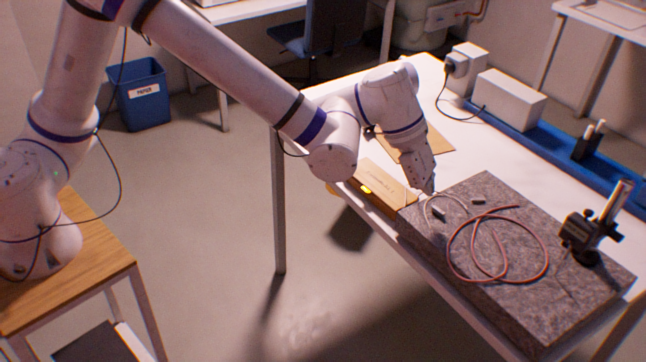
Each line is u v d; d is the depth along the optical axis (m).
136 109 3.023
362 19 3.044
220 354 1.986
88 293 1.228
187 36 0.872
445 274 1.149
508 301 1.033
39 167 1.146
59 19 1.040
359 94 1.058
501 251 1.135
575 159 1.470
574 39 3.279
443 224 1.199
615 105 3.200
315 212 2.615
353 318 2.128
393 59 3.962
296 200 2.682
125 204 2.627
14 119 2.601
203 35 0.882
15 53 2.431
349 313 2.146
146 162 2.899
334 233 2.504
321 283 2.265
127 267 1.276
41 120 1.177
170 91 3.459
